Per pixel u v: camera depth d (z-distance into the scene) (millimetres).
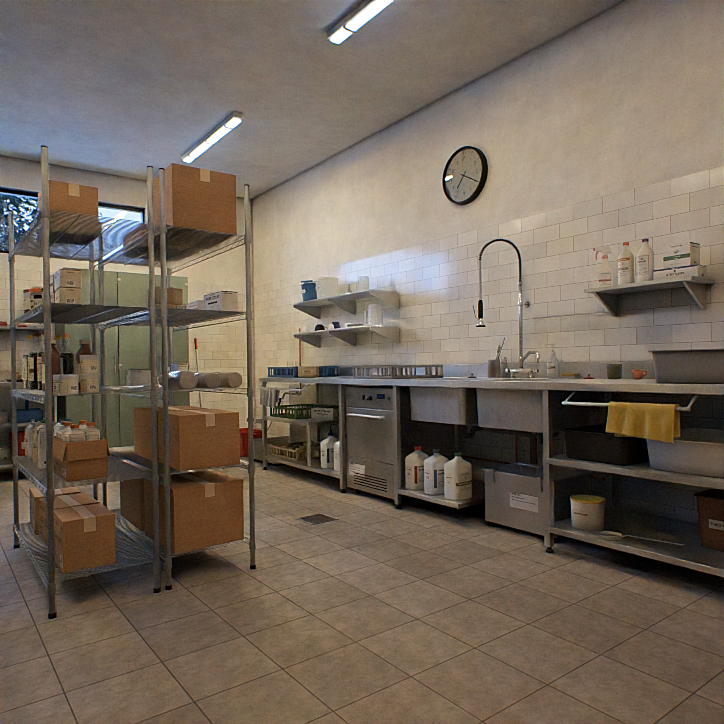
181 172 2727
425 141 4734
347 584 2654
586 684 1801
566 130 3696
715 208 3007
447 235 4550
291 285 6501
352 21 3437
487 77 4206
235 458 2878
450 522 3666
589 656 1972
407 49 3859
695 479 2460
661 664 1913
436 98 4577
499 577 2712
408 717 1646
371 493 4530
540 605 2392
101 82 4240
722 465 2443
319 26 3583
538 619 2262
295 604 2440
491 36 3721
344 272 5675
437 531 3473
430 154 4690
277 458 5449
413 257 4871
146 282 5963
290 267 6513
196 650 2055
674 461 2597
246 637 2148
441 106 4582
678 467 2585
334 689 1794
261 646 2077
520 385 3154
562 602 2419
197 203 2771
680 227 3147
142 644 2106
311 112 4795
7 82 4219
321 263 6002
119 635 2180
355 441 4465
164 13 3428
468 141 4361
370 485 4321
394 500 4058
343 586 2630
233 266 7100
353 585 2640
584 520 2972
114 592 2601
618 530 2959
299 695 1764
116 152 5615
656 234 3251
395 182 5042
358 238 5484
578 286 3644
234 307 2877
